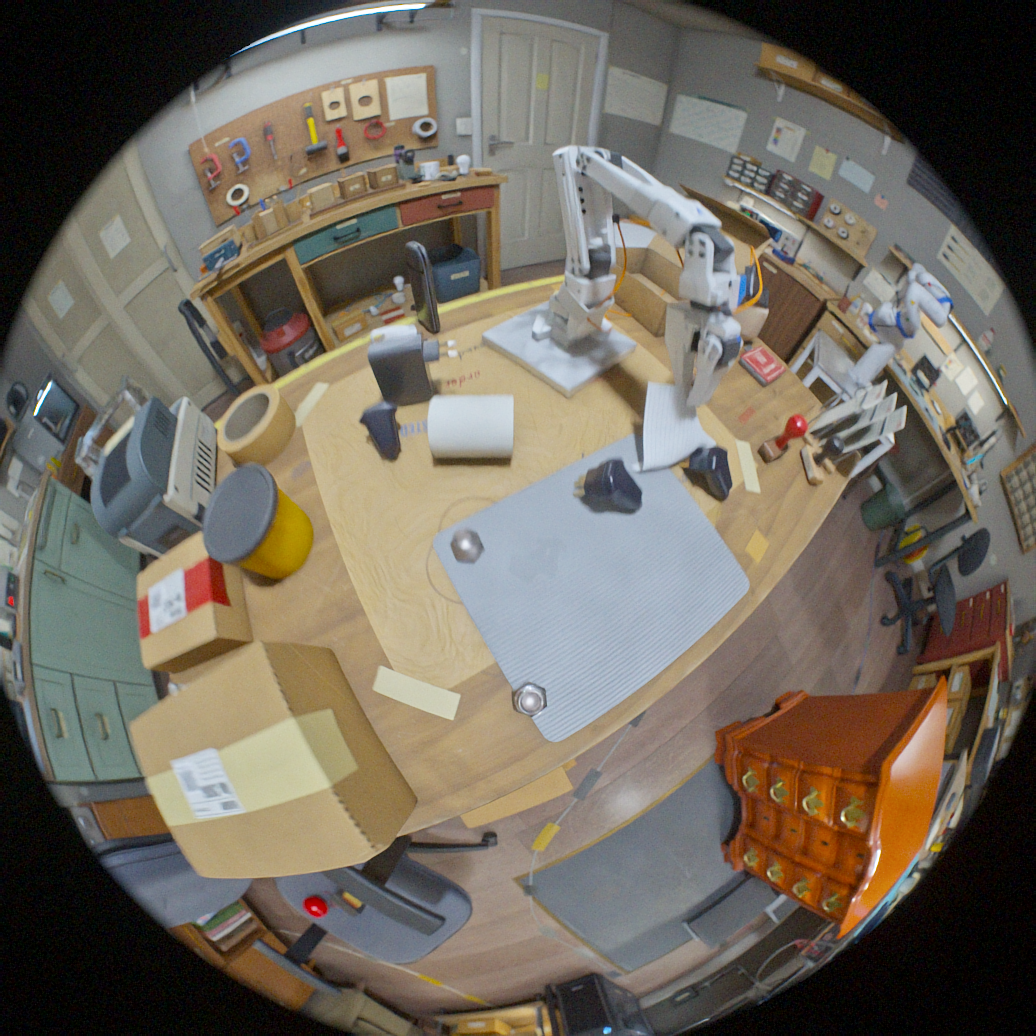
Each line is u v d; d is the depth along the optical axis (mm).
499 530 305
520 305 459
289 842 106
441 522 311
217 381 1444
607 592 285
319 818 120
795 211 825
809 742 548
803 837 388
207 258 605
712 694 990
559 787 589
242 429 338
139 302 660
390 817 156
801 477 352
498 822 807
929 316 305
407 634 269
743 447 362
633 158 1378
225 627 218
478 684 255
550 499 319
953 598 650
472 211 1072
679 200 154
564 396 378
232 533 212
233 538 210
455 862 723
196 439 288
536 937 546
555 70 624
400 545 301
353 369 397
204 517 214
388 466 334
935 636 831
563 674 256
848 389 762
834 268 960
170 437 234
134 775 345
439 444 299
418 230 1451
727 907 489
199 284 645
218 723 135
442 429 290
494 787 218
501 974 410
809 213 762
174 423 245
